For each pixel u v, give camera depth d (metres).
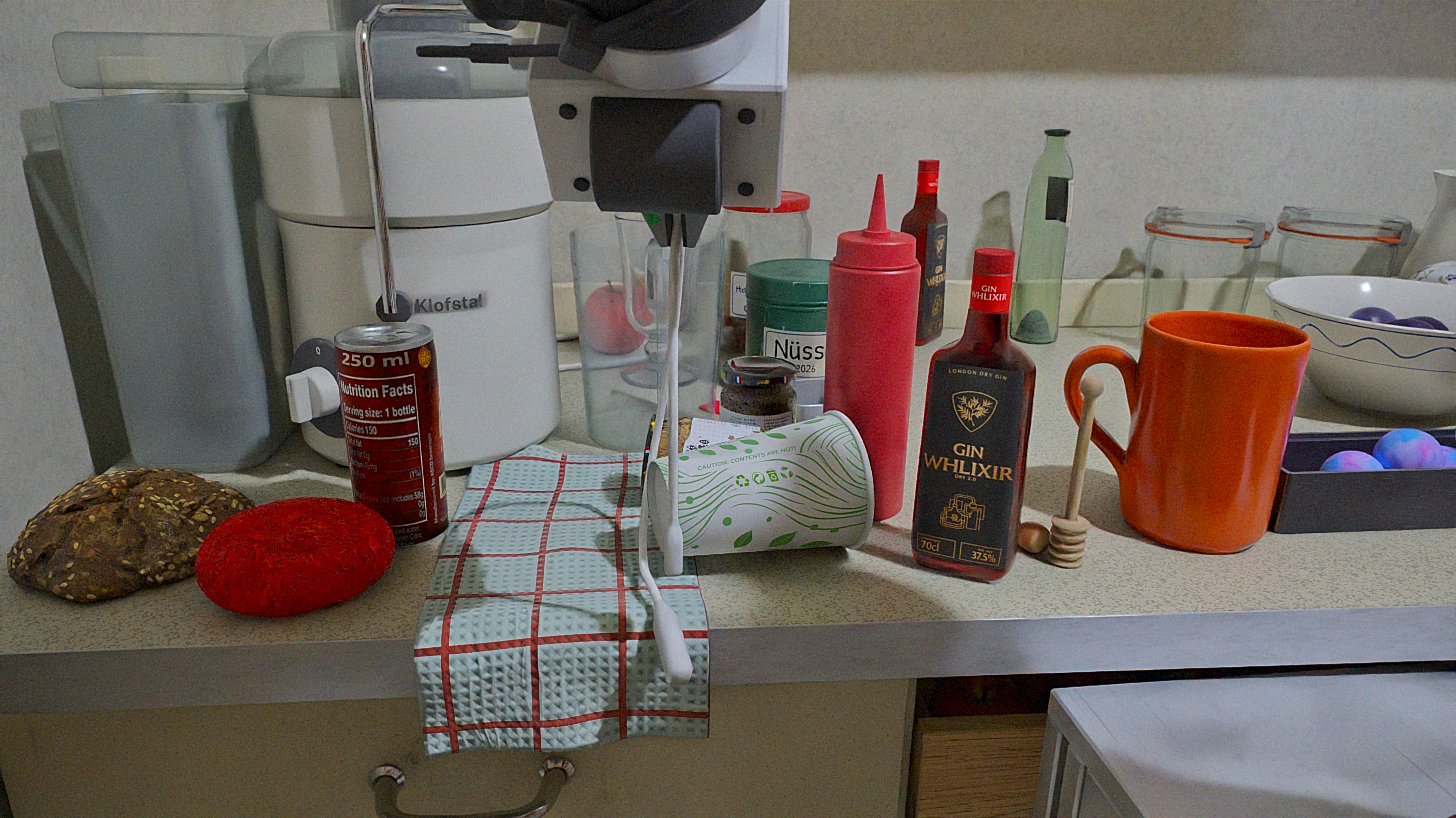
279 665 0.483
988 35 0.967
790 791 0.596
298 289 0.639
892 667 0.511
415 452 0.555
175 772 0.558
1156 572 0.555
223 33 0.914
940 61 0.972
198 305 0.855
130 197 0.744
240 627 0.493
